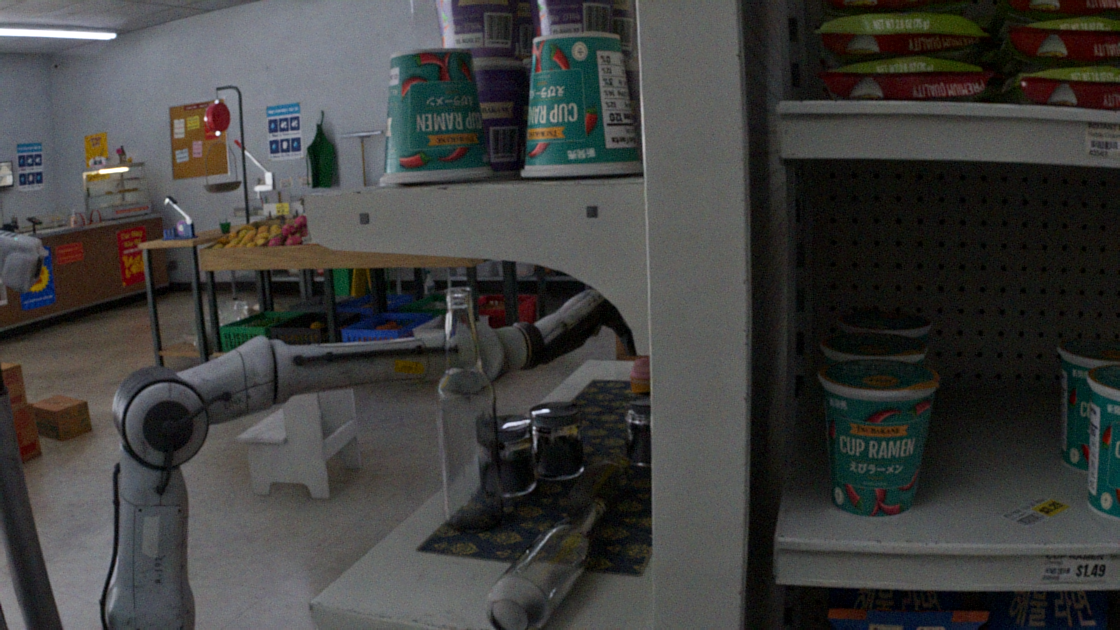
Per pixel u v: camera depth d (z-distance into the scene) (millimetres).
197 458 3775
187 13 8335
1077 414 651
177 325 7137
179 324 7179
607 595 740
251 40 8336
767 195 963
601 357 5340
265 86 8386
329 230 652
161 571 908
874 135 535
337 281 7850
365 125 8122
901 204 927
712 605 599
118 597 892
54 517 3078
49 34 7640
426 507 950
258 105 8455
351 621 726
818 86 929
